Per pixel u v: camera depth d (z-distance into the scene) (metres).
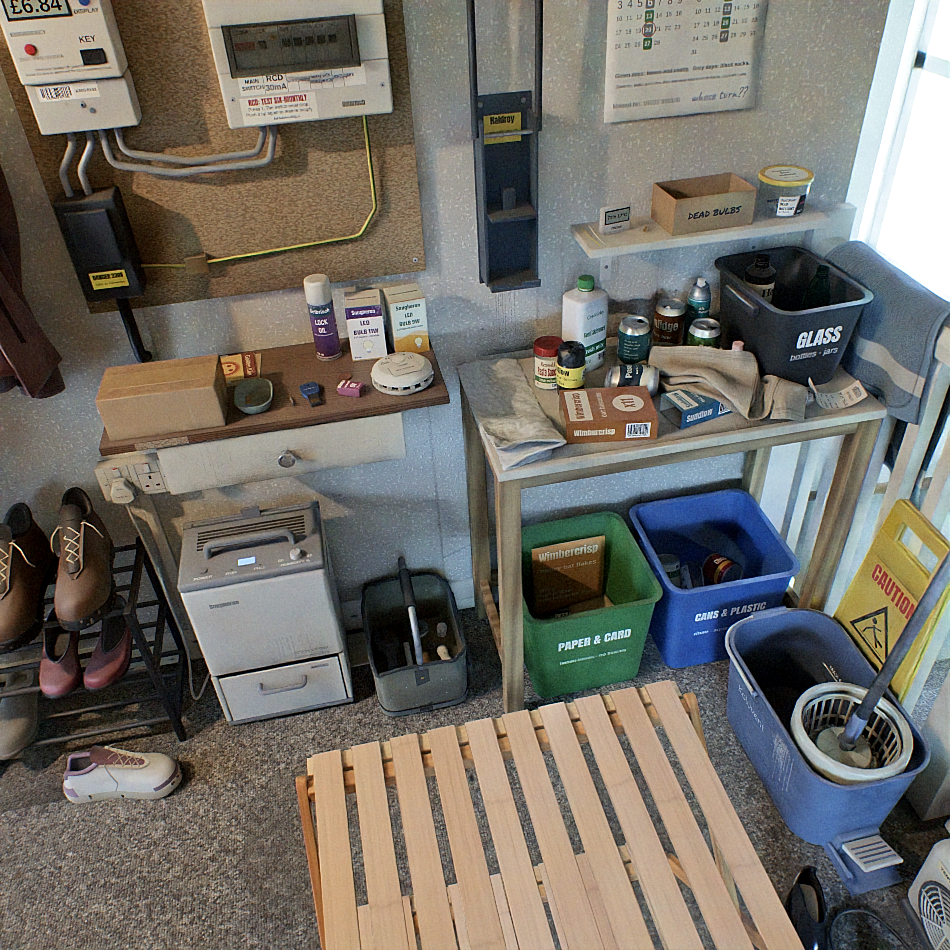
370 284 1.673
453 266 1.686
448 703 2.003
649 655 2.112
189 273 1.548
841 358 1.760
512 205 1.582
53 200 1.443
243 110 1.345
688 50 1.527
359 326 1.604
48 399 1.677
